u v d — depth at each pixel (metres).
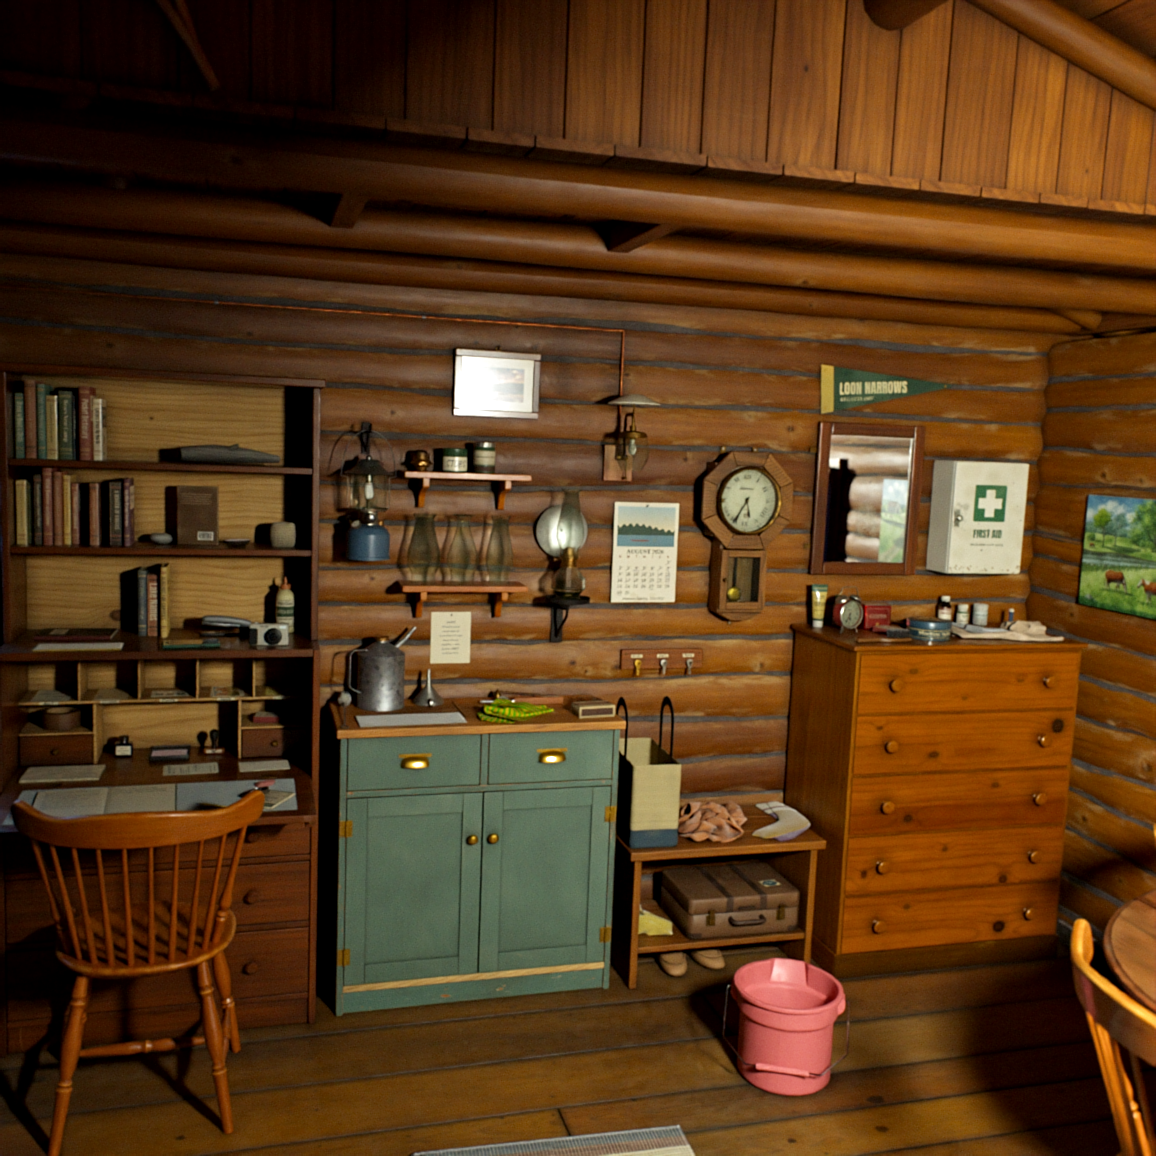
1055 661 3.865
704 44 2.312
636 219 2.354
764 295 3.779
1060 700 3.891
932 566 4.165
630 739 3.917
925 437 4.138
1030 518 4.306
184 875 3.212
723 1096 3.080
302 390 3.496
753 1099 3.072
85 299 3.323
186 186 2.734
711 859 4.117
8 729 3.117
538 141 2.228
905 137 2.461
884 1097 3.108
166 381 3.291
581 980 3.639
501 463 3.721
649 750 3.938
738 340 3.898
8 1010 3.128
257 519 3.508
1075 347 4.106
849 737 3.701
